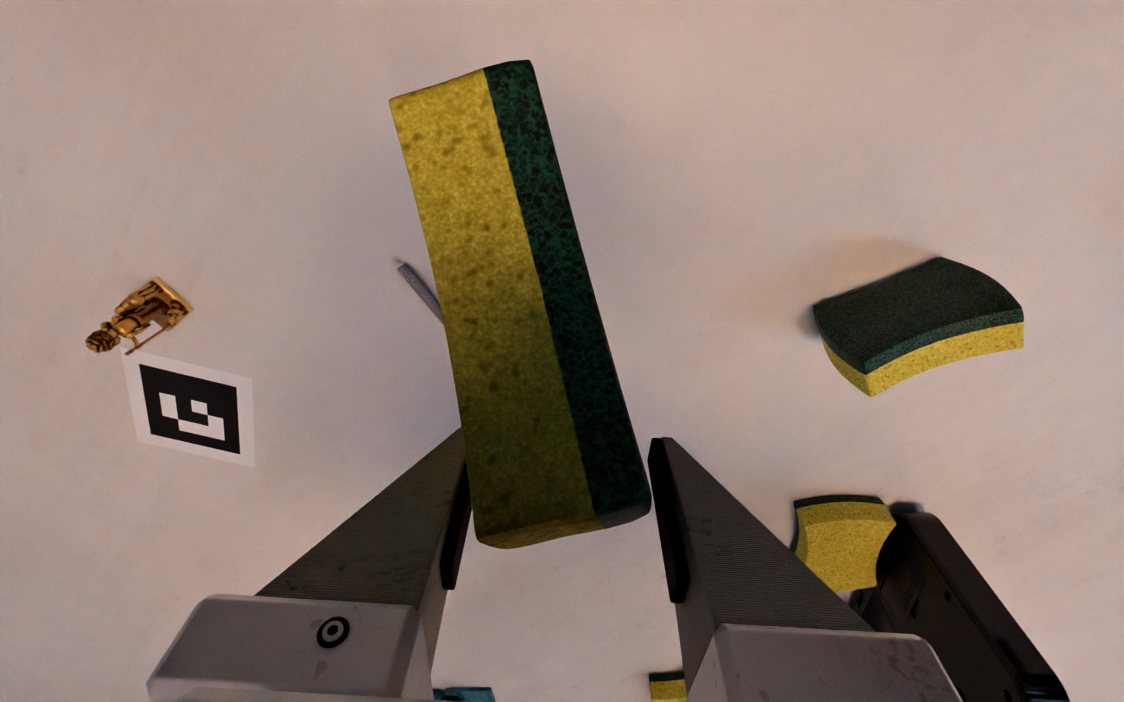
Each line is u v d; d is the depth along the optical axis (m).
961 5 0.256
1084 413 0.374
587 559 0.480
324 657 0.058
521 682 0.595
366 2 0.266
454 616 0.536
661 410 0.390
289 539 0.485
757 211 0.311
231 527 0.480
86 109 0.299
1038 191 0.298
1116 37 0.259
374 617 0.062
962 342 0.278
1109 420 0.376
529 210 0.091
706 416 0.391
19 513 0.483
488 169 0.092
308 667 0.057
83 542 0.501
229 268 0.346
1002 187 0.298
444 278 0.091
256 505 0.463
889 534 0.429
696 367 0.369
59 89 0.294
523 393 0.084
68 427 0.425
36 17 0.276
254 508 0.465
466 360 0.087
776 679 0.059
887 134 0.287
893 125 0.284
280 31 0.274
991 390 0.368
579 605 0.517
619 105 0.285
